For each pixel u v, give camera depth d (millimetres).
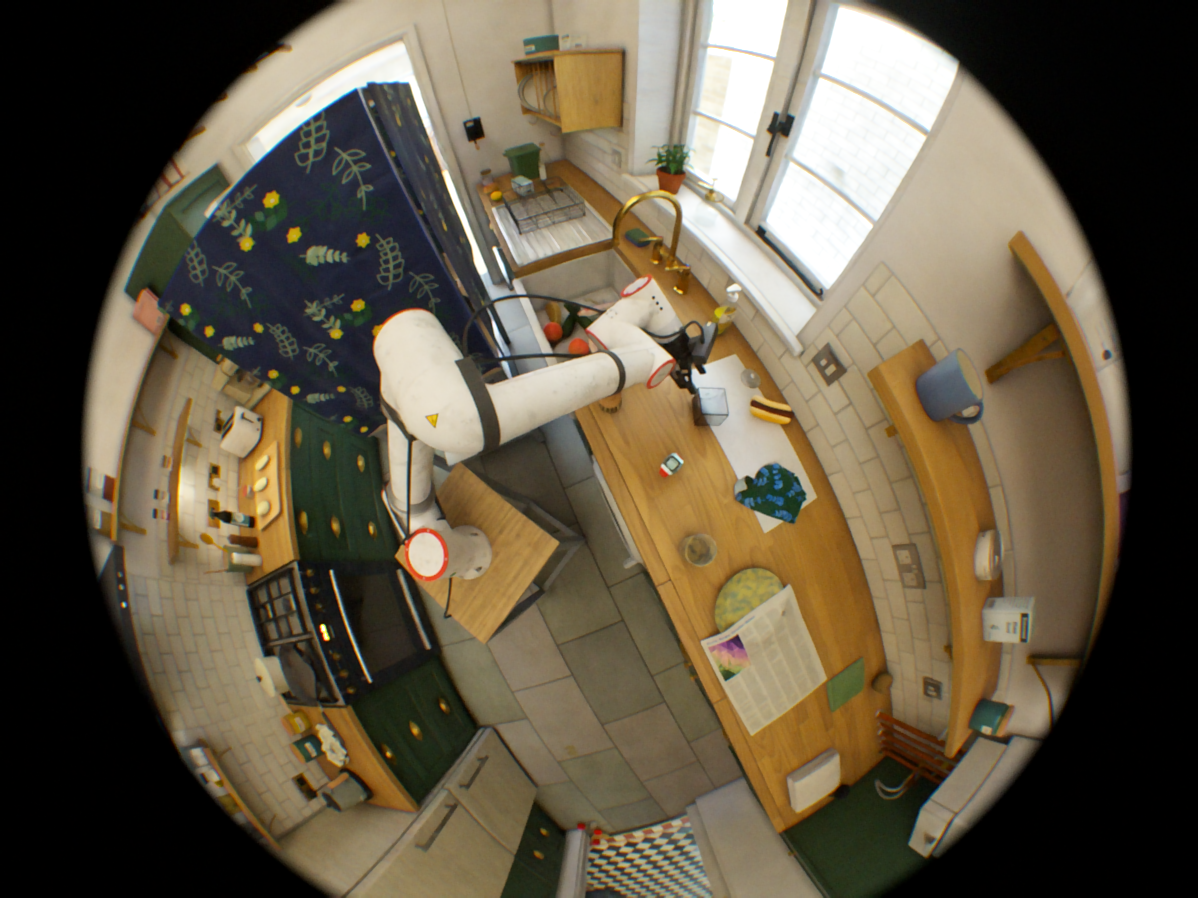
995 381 198
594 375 448
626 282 1119
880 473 556
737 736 560
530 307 1000
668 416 829
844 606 658
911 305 325
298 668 540
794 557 712
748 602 679
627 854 838
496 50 476
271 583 671
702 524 746
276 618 597
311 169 163
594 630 1471
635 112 640
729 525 744
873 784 315
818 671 603
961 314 227
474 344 803
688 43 317
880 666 574
